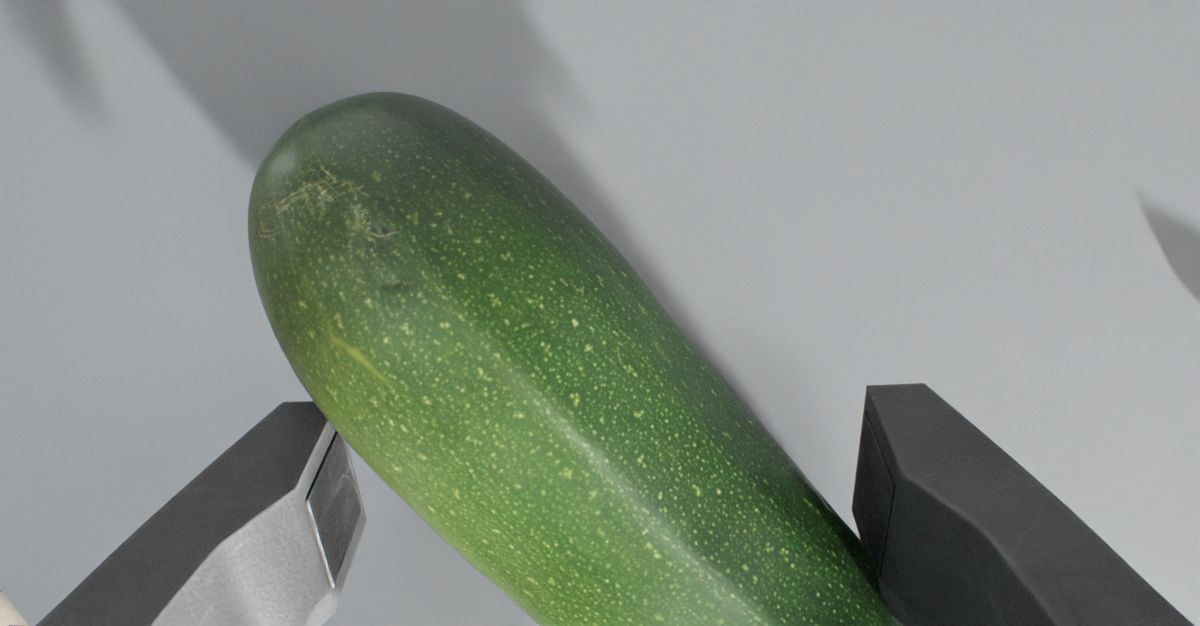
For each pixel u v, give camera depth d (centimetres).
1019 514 10.6
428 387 11.3
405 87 17.2
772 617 11.6
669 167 16.7
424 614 16.1
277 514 11.7
